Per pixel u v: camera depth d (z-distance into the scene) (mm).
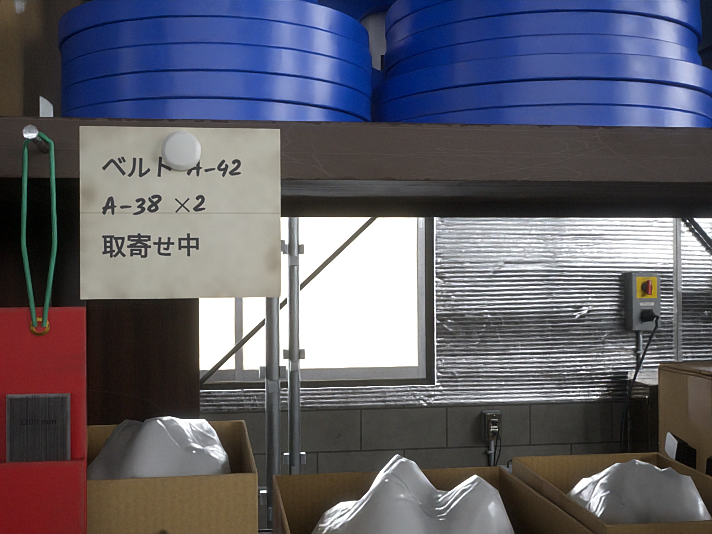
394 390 4174
